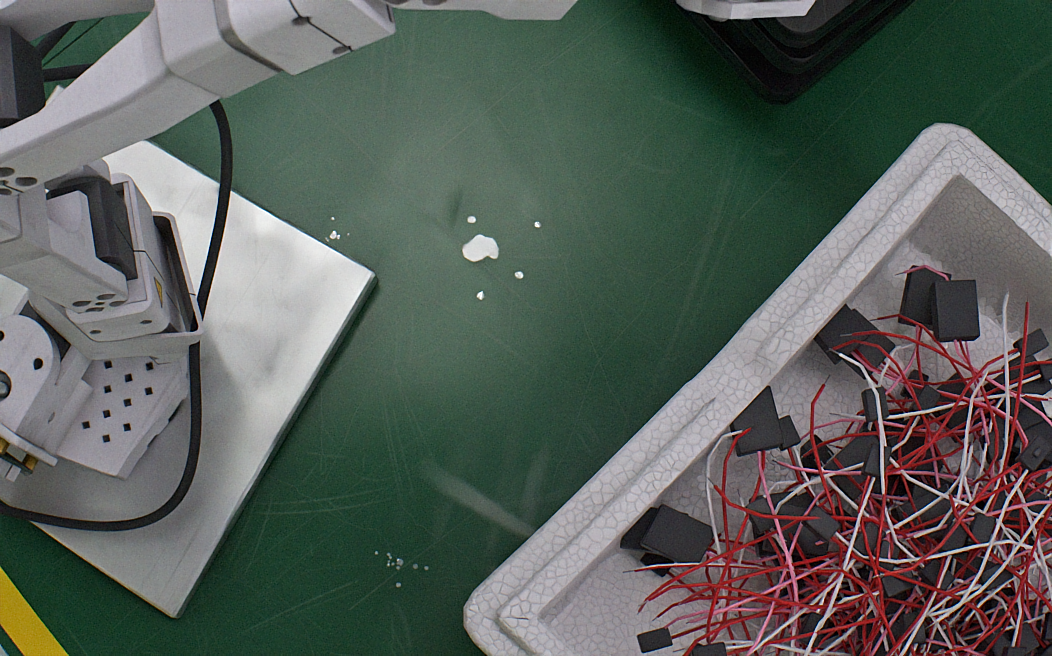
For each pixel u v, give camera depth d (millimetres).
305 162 631
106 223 456
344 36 333
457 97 650
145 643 523
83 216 440
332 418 577
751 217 631
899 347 535
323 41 332
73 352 509
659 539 507
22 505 534
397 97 648
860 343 546
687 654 439
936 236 588
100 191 461
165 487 544
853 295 564
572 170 637
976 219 553
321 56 338
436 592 545
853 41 621
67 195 443
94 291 443
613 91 656
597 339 601
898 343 584
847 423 566
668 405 500
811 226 630
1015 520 511
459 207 625
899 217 528
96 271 436
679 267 618
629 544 516
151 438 549
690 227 627
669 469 479
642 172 638
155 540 533
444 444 575
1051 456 533
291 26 321
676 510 513
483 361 594
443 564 551
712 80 661
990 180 537
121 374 551
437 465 571
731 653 446
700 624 484
